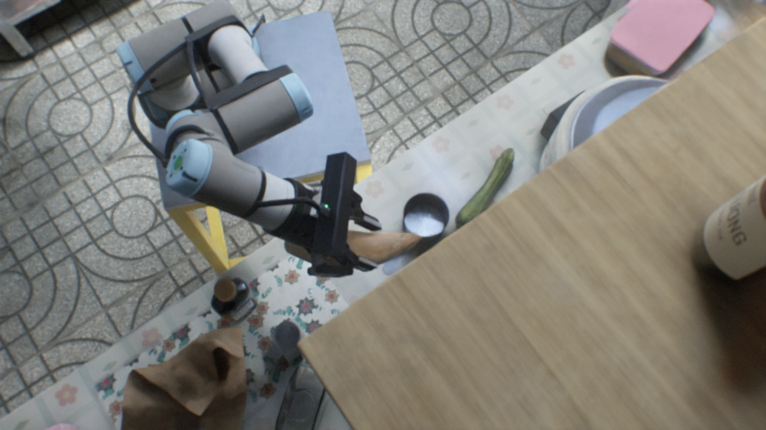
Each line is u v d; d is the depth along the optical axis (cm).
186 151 75.2
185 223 140.8
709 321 49.8
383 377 48.3
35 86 219.1
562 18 228.6
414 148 124.7
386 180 122.5
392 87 219.8
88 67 221.6
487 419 47.4
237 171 77.3
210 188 75.5
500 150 124.6
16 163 210.3
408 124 215.4
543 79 129.5
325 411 109.2
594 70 130.2
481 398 47.9
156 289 197.4
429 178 122.7
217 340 107.7
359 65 222.4
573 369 48.6
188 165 73.7
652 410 47.7
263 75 86.2
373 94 218.9
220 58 93.8
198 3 230.0
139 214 205.0
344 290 115.8
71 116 215.7
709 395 48.1
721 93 56.0
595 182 53.4
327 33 144.6
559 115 115.2
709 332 49.6
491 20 228.3
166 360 111.7
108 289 197.4
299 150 135.5
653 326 49.7
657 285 50.7
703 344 49.3
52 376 189.3
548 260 51.2
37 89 218.8
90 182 208.3
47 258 200.4
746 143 54.5
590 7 230.1
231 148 83.9
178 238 202.5
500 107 127.5
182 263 200.0
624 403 47.9
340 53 143.0
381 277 116.5
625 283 50.7
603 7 230.1
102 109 216.6
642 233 52.0
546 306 50.1
